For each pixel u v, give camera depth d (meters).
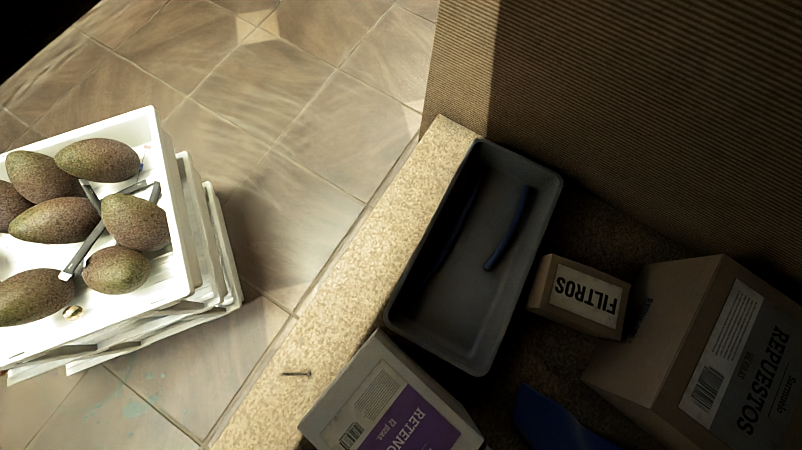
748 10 0.195
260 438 0.351
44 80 0.747
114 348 0.479
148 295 0.382
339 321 0.390
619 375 0.324
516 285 0.372
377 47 0.791
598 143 0.359
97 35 0.789
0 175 0.398
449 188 0.402
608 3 0.236
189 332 0.585
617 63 0.270
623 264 0.417
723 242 0.380
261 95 0.742
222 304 0.598
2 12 0.810
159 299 0.337
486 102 0.405
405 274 0.369
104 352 0.461
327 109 0.734
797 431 0.265
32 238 0.337
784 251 0.338
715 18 0.208
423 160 0.457
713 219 0.358
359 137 0.713
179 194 0.412
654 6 0.221
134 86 0.745
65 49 0.775
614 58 0.268
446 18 0.329
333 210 0.661
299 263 0.627
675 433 0.275
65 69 0.757
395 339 0.385
